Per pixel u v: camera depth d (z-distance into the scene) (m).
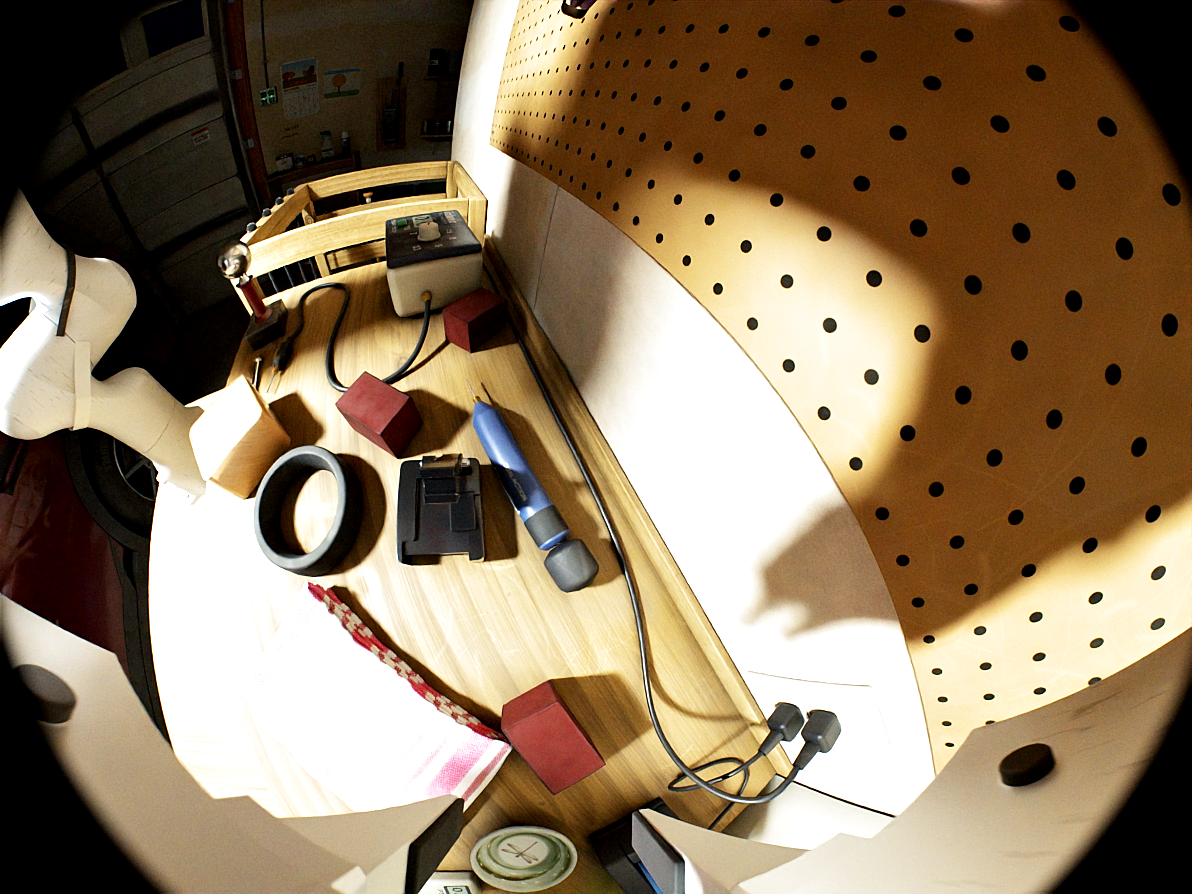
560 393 0.342
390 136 0.988
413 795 0.078
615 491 0.294
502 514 0.254
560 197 0.230
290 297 0.274
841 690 0.105
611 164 0.136
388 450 0.229
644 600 0.252
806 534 0.131
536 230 0.295
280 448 0.181
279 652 0.094
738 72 0.051
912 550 0.065
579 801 0.122
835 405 0.088
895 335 0.060
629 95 0.096
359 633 0.142
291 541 0.156
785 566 0.148
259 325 0.202
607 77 0.098
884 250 0.052
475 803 0.097
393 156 1.158
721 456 0.175
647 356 0.208
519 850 0.071
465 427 0.285
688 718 0.192
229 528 0.121
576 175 0.167
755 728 0.182
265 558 0.134
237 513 0.133
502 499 0.261
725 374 0.154
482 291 0.333
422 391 0.288
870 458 0.079
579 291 0.258
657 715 0.189
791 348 0.098
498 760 0.123
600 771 0.146
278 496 0.160
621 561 0.262
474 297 0.322
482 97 0.319
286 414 0.205
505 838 0.077
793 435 0.127
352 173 0.426
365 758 0.083
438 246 0.278
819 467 0.118
